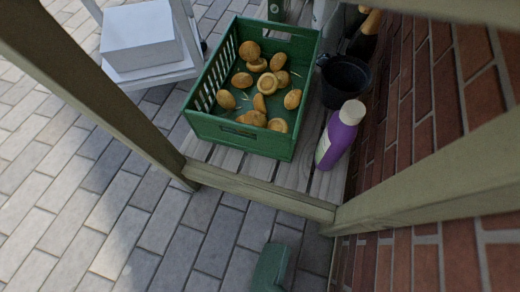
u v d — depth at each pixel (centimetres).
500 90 26.8
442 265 28.3
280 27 70.3
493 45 30.2
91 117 36.5
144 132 45.9
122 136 41.4
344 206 54.0
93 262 72.5
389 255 40.4
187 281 70.7
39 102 103.1
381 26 97.5
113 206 81.0
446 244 28.1
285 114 71.8
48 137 94.4
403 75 57.2
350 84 74.5
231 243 75.4
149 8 85.6
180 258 73.2
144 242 75.4
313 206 61.2
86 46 121.1
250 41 73.1
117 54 76.2
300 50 76.5
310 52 76.0
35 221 78.4
